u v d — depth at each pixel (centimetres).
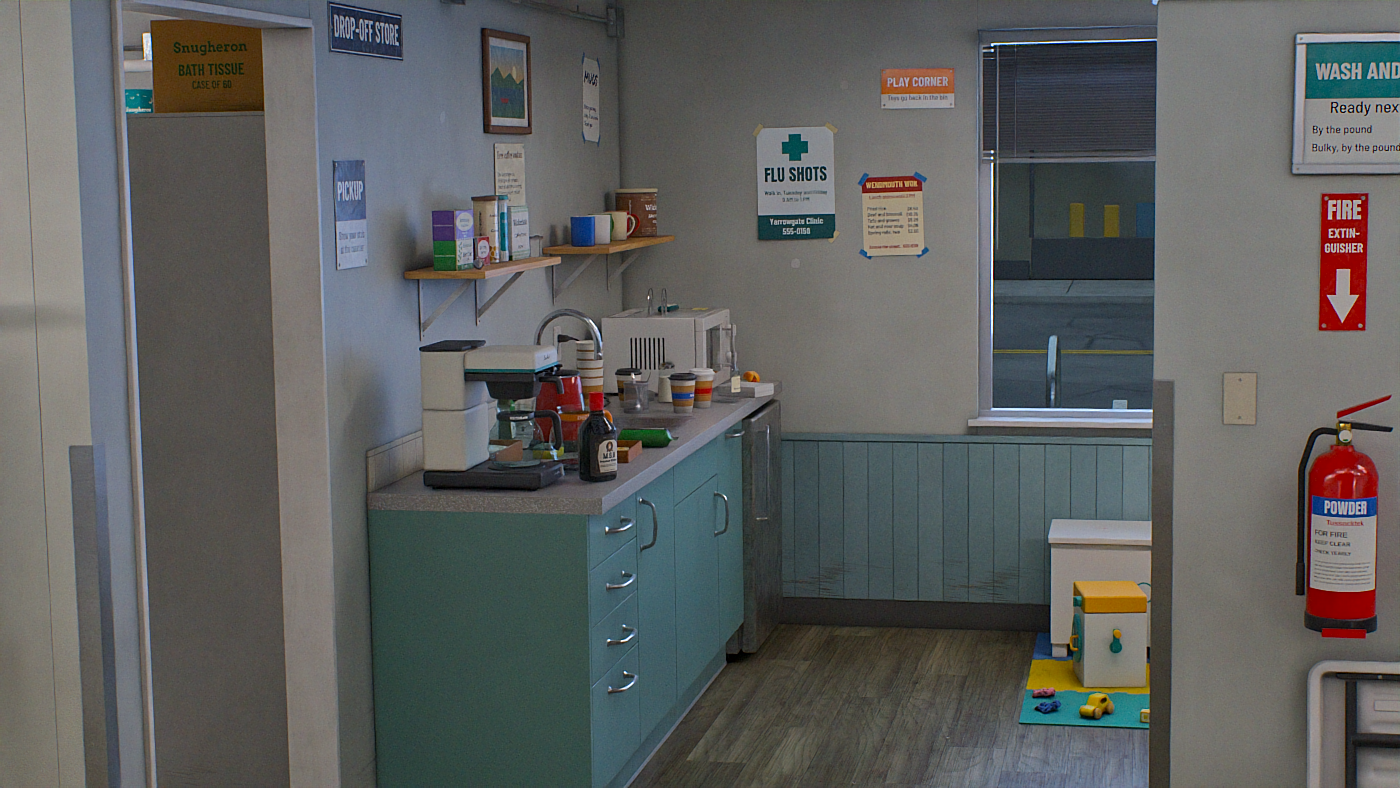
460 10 584.0
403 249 540.7
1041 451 744.7
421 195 553.8
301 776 498.6
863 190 747.4
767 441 704.8
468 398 519.5
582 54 711.5
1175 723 471.6
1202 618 467.7
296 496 490.6
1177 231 459.2
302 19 471.3
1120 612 669.4
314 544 491.1
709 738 622.4
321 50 485.5
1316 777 456.9
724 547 674.2
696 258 762.7
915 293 747.9
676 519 603.8
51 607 386.3
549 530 507.6
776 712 650.1
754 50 749.7
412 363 548.2
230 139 508.0
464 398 516.9
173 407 519.1
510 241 587.5
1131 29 716.9
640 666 561.7
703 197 759.6
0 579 387.8
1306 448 448.6
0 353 382.5
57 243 377.7
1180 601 468.3
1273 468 460.8
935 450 752.4
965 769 587.7
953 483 752.4
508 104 625.9
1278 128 452.4
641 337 709.4
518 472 516.4
